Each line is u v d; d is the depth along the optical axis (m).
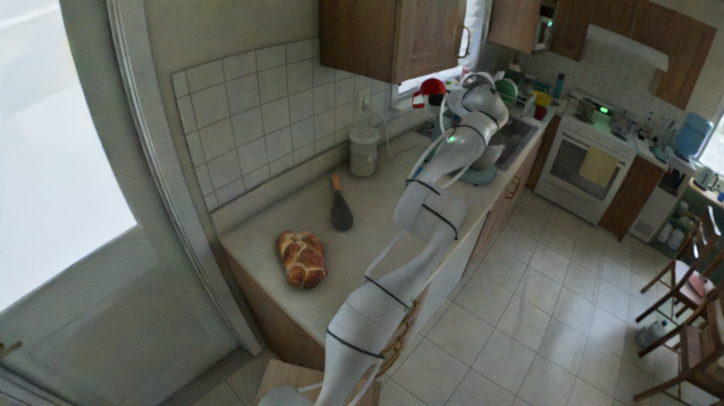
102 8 0.454
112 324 0.825
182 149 0.745
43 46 0.391
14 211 0.461
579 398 1.241
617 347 1.455
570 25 1.961
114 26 0.480
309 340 0.792
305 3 0.809
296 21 0.823
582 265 2.053
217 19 0.637
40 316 0.573
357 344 0.405
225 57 0.713
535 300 1.822
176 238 0.950
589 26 1.824
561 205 2.571
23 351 0.530
